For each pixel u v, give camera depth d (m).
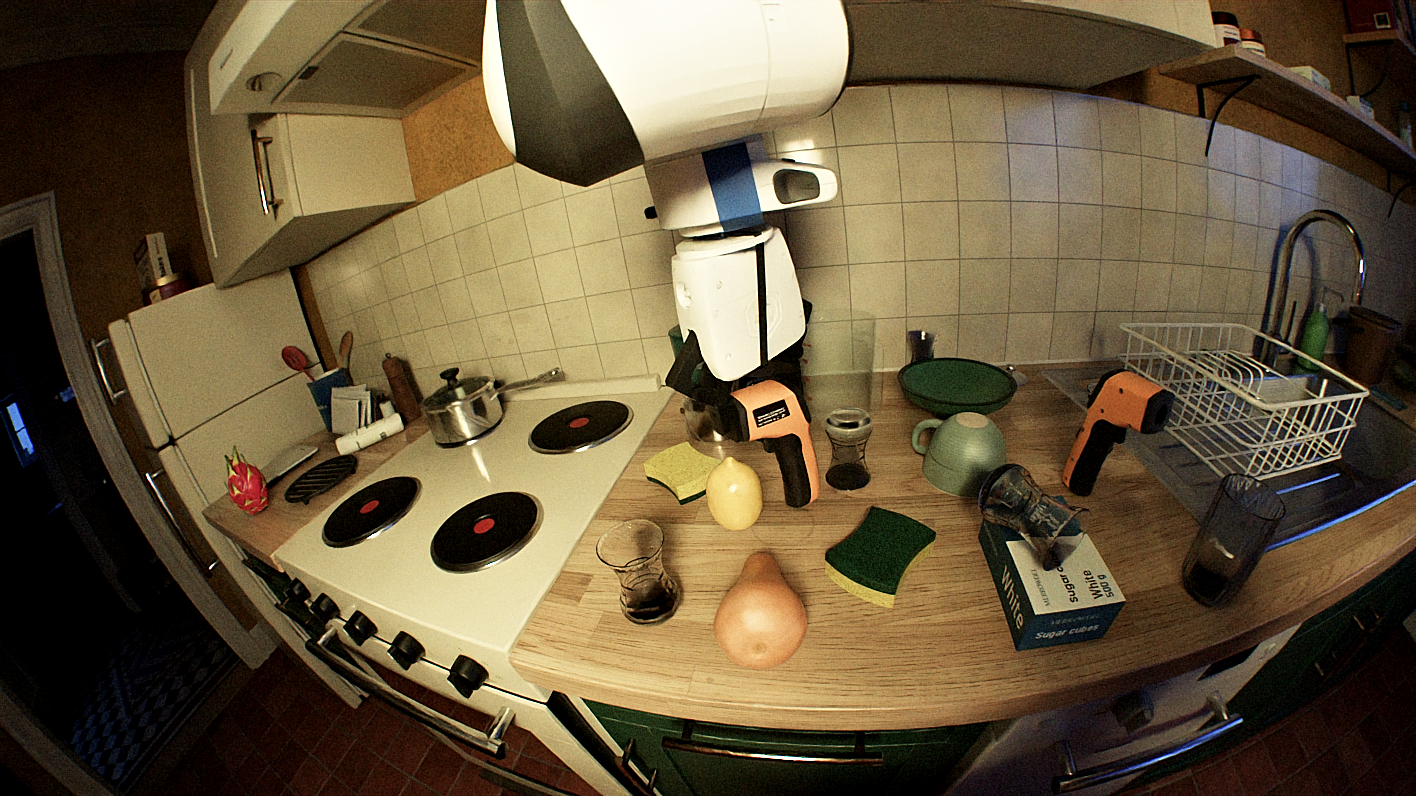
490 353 0.914
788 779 0.430
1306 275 0.346
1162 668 0.169
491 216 0.768
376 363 1.027
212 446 0.680
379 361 1.020
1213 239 0.439
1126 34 0.220
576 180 0.167
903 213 0.617
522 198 0.740
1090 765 0.302
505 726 0.360
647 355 0.831
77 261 0.438
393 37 0.395
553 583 0.396
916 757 0.335
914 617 0.288
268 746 0.744
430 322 0.917
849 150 0.593
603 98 0.129
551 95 0.121
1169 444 0.365
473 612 0.355
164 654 0.934
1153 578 0.229
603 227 0.736
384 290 0.909
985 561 0.317
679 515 0.466
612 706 0.390
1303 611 0.114
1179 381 0.450
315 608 0.402
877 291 0.683
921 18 0.305
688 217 0.262
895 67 0.468
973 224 0.593
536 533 0.464
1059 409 0.507
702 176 0.243
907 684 0.238
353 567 0.423
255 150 0.422
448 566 0.414
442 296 0.877
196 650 1.037
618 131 0.144
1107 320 0.585
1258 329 0.455
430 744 0.906
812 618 0.311
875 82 0.539
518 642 0.322
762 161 0.243
